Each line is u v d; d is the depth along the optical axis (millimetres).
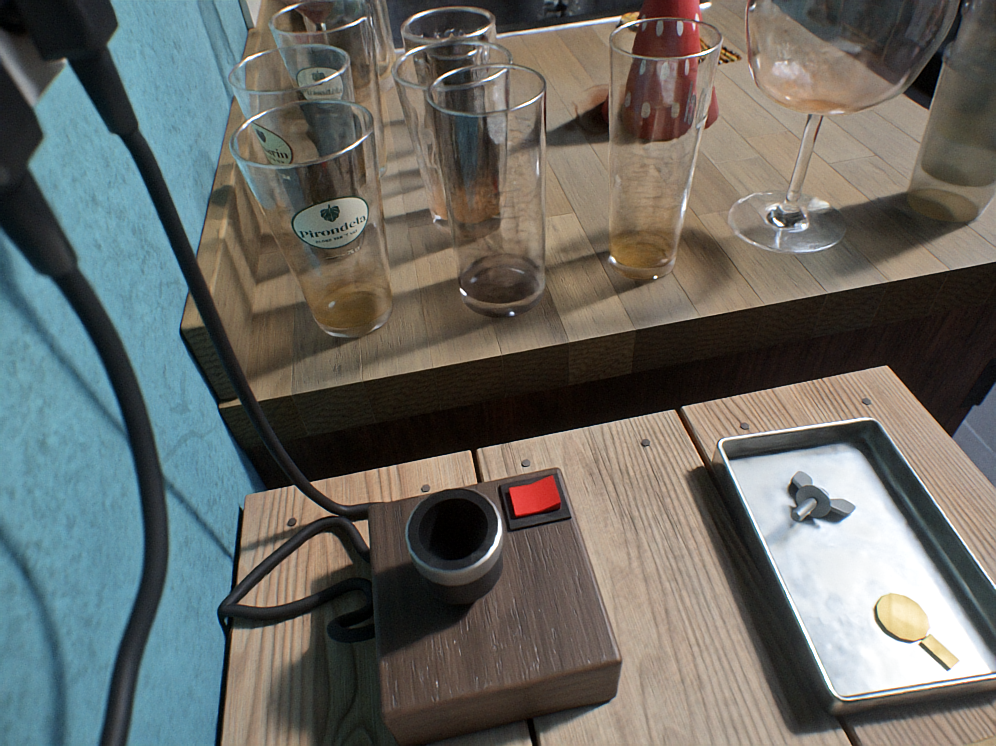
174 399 328
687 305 421
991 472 1335
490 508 269
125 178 319
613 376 435
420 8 1101
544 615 279
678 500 366
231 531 372
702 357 439
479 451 400
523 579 292
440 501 273
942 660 292
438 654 271
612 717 290
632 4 960
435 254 480
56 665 203
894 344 479
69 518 223
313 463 444
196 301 243
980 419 1429
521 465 391
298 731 296
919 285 432
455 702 259
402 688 263
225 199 439
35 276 230
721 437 394
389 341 416
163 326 331
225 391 384
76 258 146
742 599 324
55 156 258
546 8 982
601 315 420
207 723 297
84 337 255
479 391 419
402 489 384
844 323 443
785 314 426
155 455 173
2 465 195
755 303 417
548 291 441
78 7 164
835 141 554
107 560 241
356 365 403
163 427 310
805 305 423
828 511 340
